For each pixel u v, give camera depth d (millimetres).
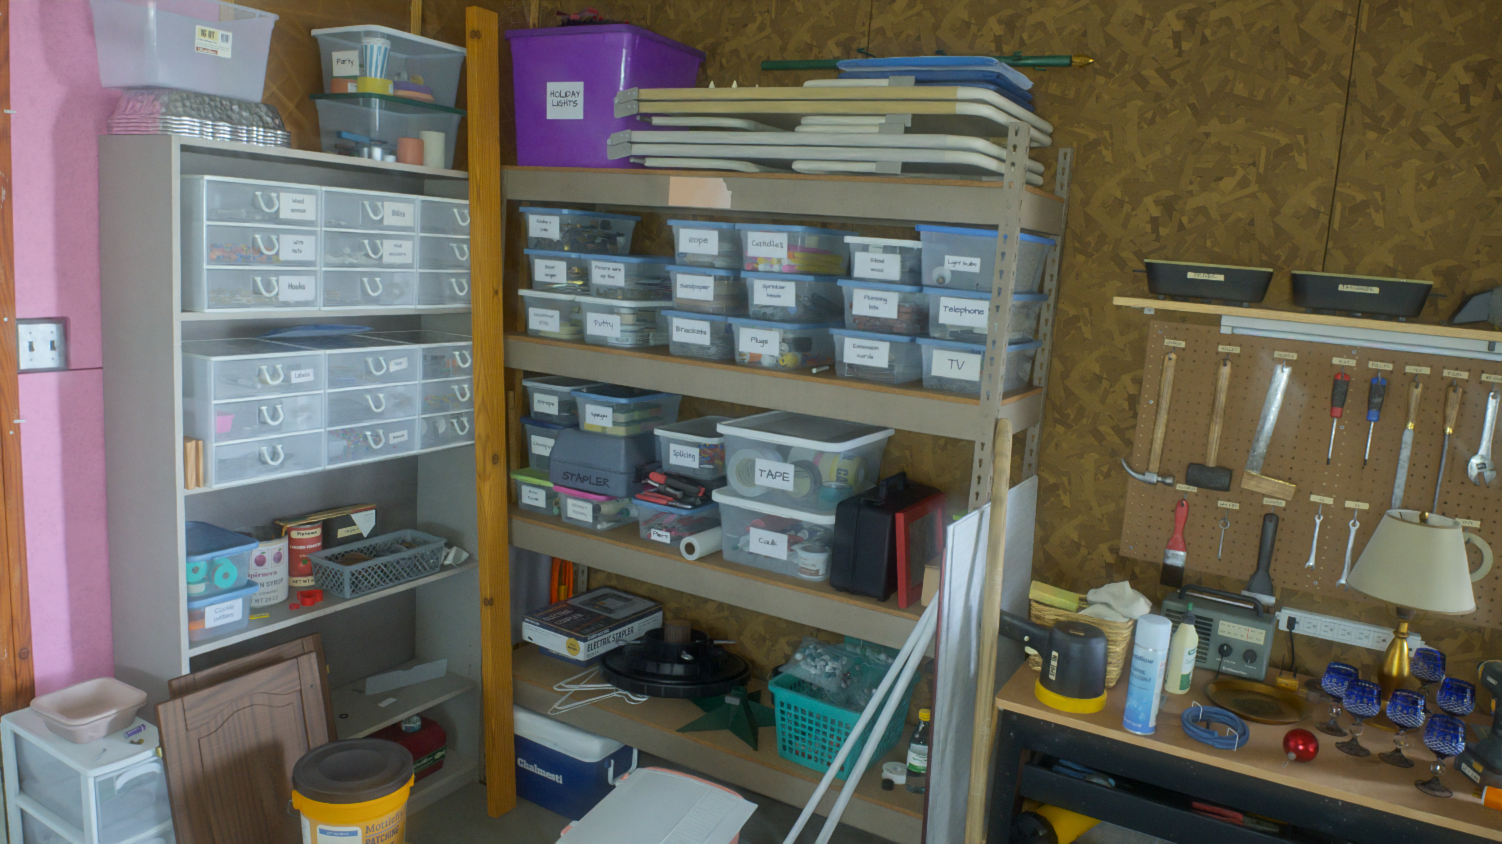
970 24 2725
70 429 2317
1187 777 2027
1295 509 2438
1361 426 2349
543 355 2947
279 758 2393
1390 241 2300
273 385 2469
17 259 2164
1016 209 2235
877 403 2450
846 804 2529
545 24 3426
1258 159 2418
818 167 2313
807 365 2700
